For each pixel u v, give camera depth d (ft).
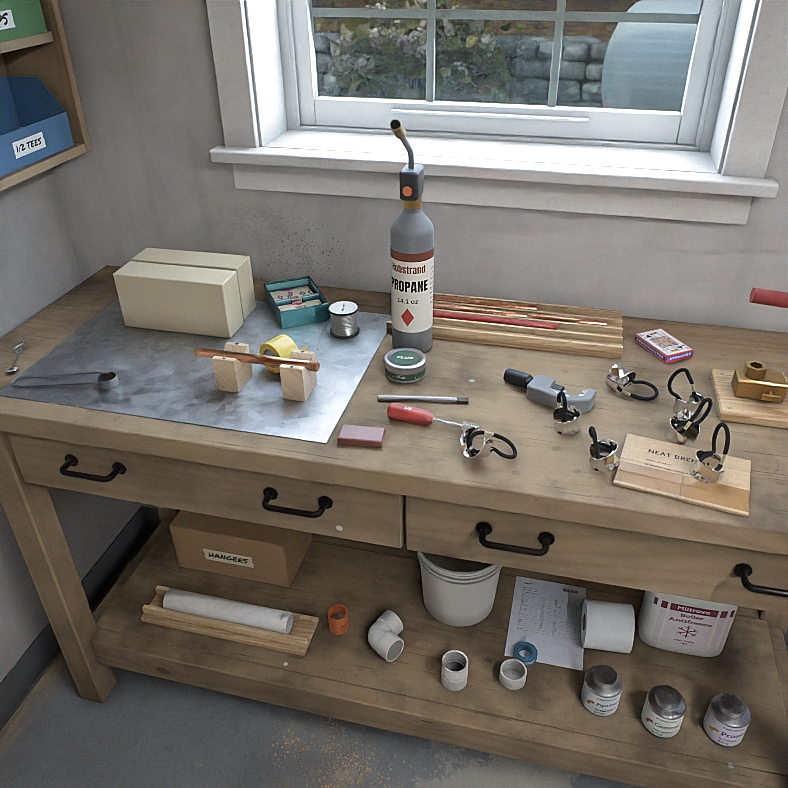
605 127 4.720
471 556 3.878
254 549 5.654
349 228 5.014
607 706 4.766
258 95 4.693
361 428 3.729
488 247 4.842
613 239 4.609
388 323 4.617
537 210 4.629
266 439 3.725
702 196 4.296
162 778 5.183
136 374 4.263
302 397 3.988
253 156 4.729
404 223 4.002
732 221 4.329
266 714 5.599
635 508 3.261
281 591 5.777
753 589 3.370
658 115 4.604
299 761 5.282
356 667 5.182
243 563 5.759
